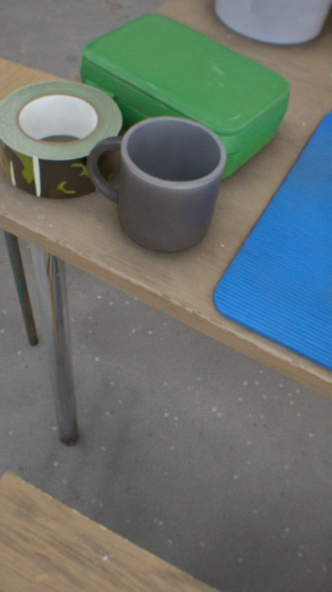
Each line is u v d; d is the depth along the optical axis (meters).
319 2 0.737
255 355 0.483
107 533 0.639
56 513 0.647
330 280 0.513
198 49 0.593
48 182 0.527
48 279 0.689
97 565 0.618
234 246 0.532
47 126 0.589
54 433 1.172
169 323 1.360
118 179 0.571
